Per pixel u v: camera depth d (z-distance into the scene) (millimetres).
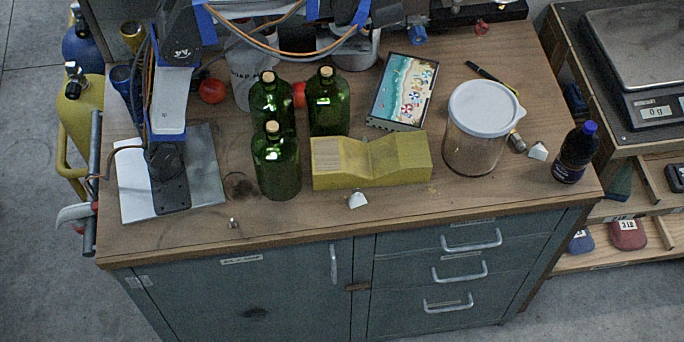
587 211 1537
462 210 1278
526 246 1526
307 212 1276
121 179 1304
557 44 1523
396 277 1567
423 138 1293
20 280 2164
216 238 1246
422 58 1445
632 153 1336
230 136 1372
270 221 1265
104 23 1387
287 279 1481
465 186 1307
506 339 2059
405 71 1427
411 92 1396
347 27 1058
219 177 1306
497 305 1851
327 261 1431
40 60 2674
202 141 1352
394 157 1275
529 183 1311
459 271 1594
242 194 1297
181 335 1677
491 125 1168
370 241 1378
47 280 2164
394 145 1287
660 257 1871
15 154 2430
